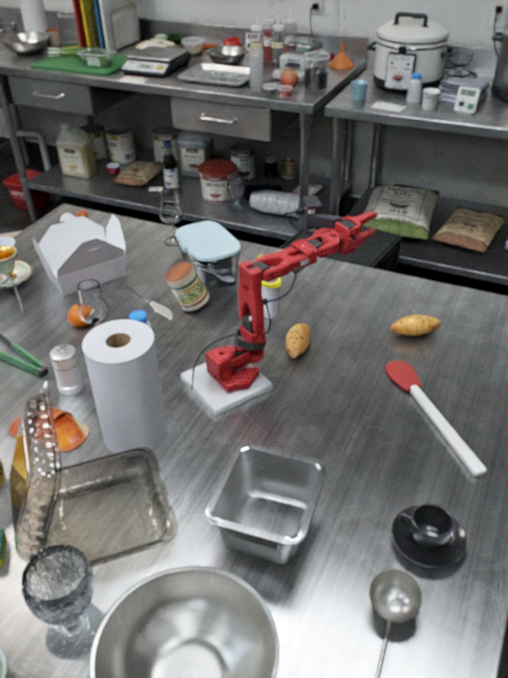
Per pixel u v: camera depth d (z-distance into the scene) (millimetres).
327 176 3726
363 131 3493
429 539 1026
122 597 932
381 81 2818
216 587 967
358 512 1133
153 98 3922
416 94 2691
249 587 940
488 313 1590
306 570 1046
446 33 2696
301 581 1030
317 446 1257
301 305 1634
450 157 3376
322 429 1292
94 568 1056
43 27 3560
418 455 1233
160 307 1632
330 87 2902
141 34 3683
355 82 2753
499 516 1120
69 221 1739
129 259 1830
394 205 3131
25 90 3323
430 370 1427
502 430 1280
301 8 3271
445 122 2534
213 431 1294
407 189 3262
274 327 1563
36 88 3286
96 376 1139
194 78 2964
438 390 1375
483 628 964
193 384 1381
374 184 3554
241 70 3090
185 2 3505
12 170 4509
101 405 1185
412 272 3359
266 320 1587
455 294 1658
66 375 1354
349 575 1037
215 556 1069
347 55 3274
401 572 991
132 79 3055
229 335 1391
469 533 1094
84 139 3846
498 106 2657
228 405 1332
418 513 1070
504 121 2519
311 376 1419
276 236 3204
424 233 3014
